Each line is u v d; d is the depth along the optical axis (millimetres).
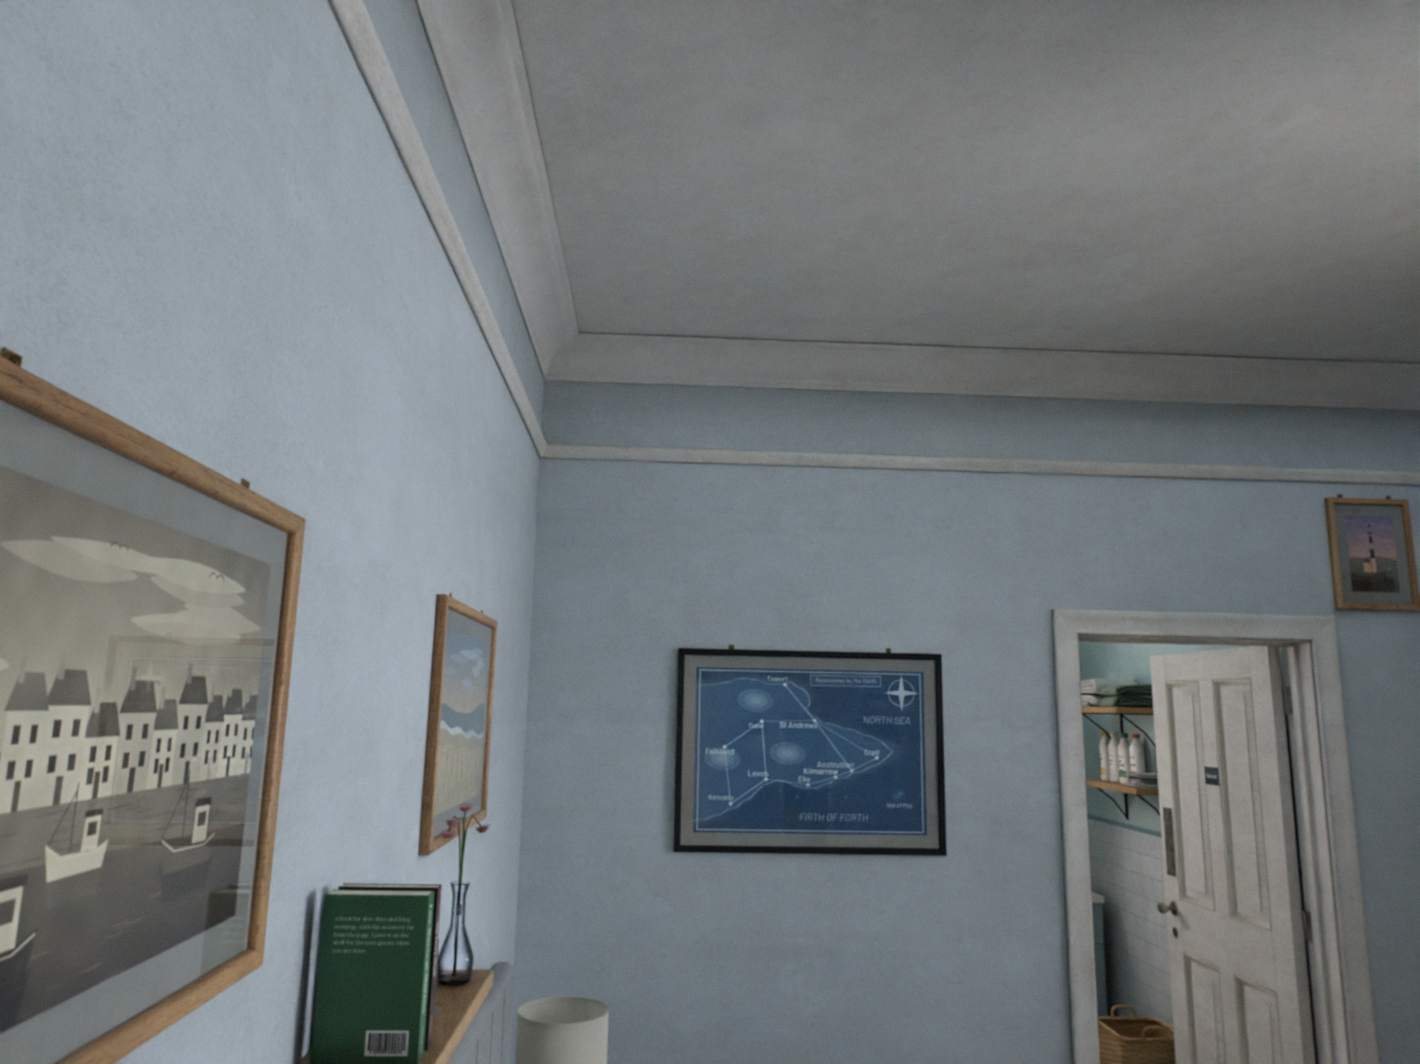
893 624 3397
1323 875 3348
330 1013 1206
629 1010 3127
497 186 2301
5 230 634
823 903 3216
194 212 886
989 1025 3173
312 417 1199
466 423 2138
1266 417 3607
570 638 3333
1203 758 3981
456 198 1974
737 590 3392
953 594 3427
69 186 700
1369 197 2423
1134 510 3516
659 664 3332
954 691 3365
